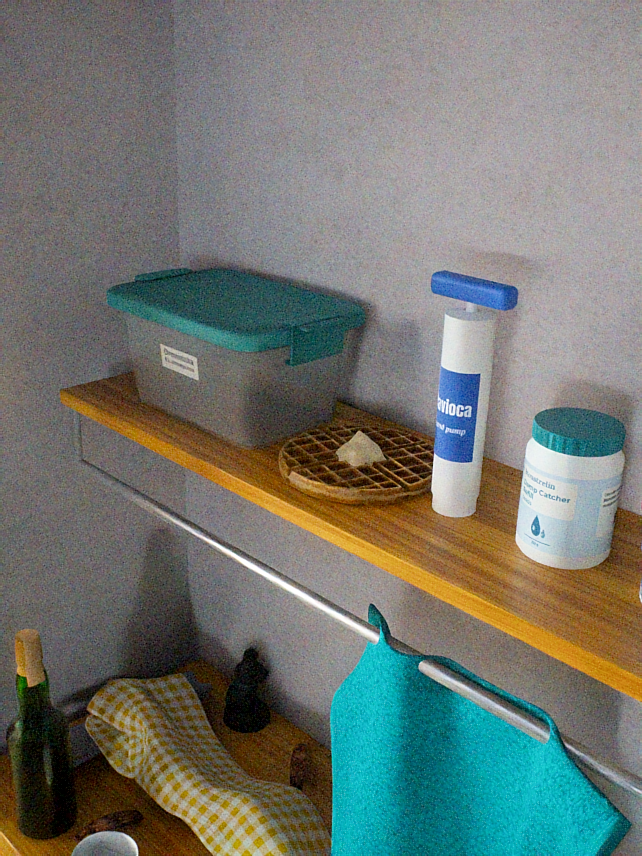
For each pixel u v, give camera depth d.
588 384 0.965
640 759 1.033
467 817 0.928
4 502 1.321
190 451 1.072
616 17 0.850
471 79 0.975
